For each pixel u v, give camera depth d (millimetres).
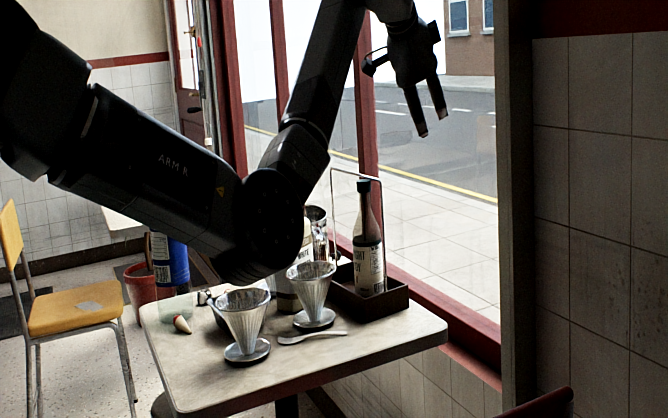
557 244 1331
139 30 5256
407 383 2039
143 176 725
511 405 1437
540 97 1325
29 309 4439
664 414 1133
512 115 1325
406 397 2057
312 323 1479
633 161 1129
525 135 1345
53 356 3689
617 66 1136
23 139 647
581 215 1259
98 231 5311
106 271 5081
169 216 761
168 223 776
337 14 1023
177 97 5232
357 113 2290
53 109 663
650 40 1068
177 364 1374
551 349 1388
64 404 3152
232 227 792
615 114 1153
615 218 1182
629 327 1182
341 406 2607
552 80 1288
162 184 739
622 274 1182
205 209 770
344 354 1337
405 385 2053
